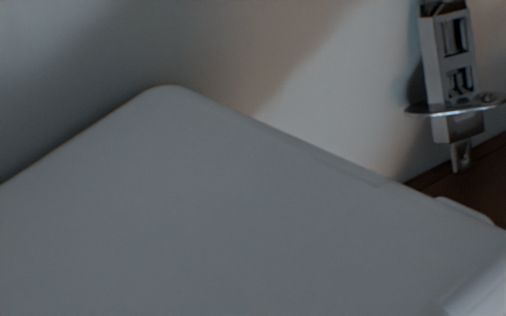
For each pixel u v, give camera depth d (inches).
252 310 5.94
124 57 8.19
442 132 9.95
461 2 9.79
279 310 5.88
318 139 9.75
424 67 9.91
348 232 6.25
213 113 7.65
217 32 8.67
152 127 7.72
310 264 6.11
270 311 5.90
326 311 5.78
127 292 6.34
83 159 7.62
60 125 8.02
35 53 7.71
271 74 9.16
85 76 8.03
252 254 6.32
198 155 7.28
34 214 7.24
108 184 7.29
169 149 7.43
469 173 10.68
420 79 10.36
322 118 9.70
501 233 5.94
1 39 7.51
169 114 7.79
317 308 5.82
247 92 9.06
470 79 10.13
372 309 5.70
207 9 8.53
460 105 9.86
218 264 6.33
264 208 6.63
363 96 9.94
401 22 9.95
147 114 7.87
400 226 6.17
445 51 9.81
